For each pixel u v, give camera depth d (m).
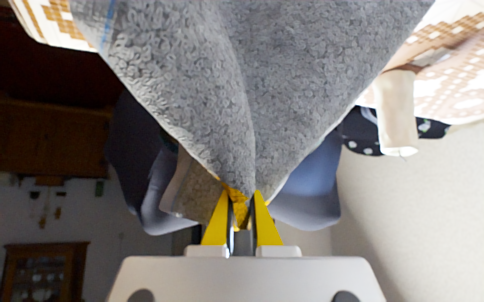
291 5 0.119
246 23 0.125
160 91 0.069
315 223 0.693
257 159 0.121
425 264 1.035
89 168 2.239
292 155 0.120
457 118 0.537
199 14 0.069
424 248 1.043
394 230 1.169
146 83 0.066
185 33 0.065
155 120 0.514
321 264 0.060
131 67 0.063
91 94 2.175
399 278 1.130
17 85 2.024
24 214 2.291
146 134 0.514
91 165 2.249
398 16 0.110
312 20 0.113
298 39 0.115
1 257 2.182
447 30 0.271
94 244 2.445
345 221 1.444
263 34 0.121
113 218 2.543
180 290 0.056
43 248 2.140
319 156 0.645
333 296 0.053
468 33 0.275
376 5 0.110
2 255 2.186
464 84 0.389
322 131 0.122
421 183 1.074
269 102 0.120
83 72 1.811
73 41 0.286
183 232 2.357
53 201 2.388
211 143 0.085
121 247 2.523
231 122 0.084
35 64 1.713
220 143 0.086
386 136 0.345
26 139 2.091
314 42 0.113
